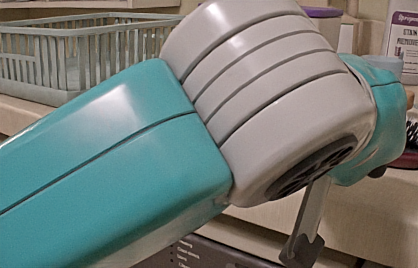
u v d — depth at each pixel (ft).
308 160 0.518
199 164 0.510
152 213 0.497
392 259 1.066
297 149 0.487
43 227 0.498
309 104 0.494
